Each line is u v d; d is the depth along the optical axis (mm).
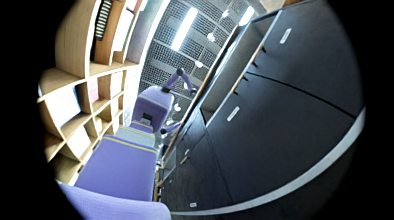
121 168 256
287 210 99
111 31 632
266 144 196
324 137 90
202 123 565
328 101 97
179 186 524
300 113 146
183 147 715
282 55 216
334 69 87
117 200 136
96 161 206
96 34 527
